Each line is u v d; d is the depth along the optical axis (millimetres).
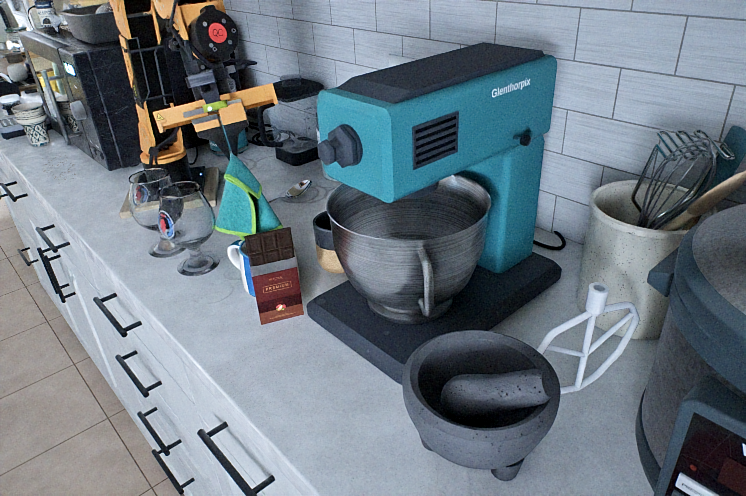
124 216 1149
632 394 673
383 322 762
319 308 800
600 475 580
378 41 1163
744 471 405
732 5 677
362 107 589
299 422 662
